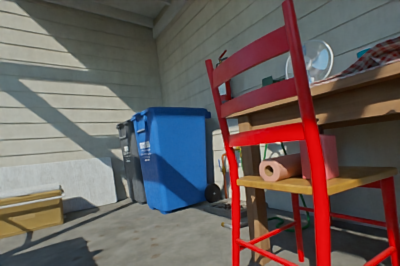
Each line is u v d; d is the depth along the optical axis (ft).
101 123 9.895
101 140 9.848
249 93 2.150
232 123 7.479
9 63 8.156
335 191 1.856
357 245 3.805
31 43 8.557
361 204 4.579
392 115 3.750
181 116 7.164
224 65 2.355
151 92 11.363
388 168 2.385
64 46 9.203
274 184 2.226
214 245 4.388
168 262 3.900
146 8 10.606
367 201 4.491
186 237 4.942
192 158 7.409
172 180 6.965
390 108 2.091
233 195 2.737
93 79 9.780
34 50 8.615
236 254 2.700
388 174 2.281
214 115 8.210
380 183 2.460
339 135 4.791
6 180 7.701
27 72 8.438
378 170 2.328
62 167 8.711
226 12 7.267
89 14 9.826
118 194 10.138
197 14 8.567
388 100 2.098
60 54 9.115
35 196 6.699
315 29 5.013
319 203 1.793
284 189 2.124
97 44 9.979
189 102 9.543
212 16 7.822
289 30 1.698
